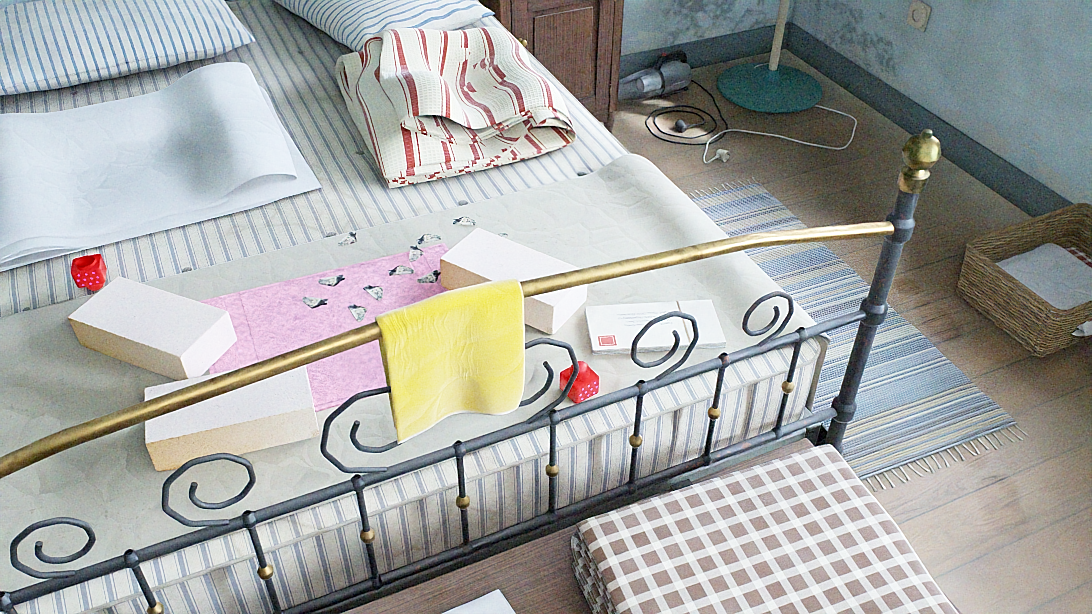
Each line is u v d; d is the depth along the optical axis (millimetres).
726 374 1534
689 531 1175
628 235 1811
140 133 2024
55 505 1315
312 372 1513
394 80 2025
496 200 1895
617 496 1481
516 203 1888
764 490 1225
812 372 1598
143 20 2261
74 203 1851
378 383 1495
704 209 2886
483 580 1252
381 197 1903
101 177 1933
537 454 1409
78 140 1983
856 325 2485
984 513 2034
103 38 2203
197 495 1330
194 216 1831
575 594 1238
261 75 2296
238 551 1274
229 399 1377
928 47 3080
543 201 1894
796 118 3325
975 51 2913
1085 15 2549
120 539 1272
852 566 1139
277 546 1283
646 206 1865
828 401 2275
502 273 1606
